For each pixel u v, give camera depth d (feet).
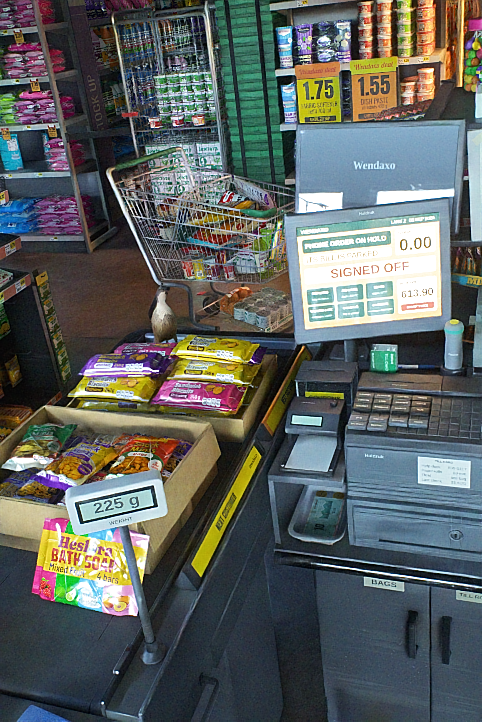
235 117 16.859
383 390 4.874
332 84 15.259
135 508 3.097
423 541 4.734
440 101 6.344
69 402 5.910
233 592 4.308
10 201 19.609
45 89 18.000
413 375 4.969
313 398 5.054
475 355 4.854
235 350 5.511
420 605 5.034
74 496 3.022
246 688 5.179
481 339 4.853
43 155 20.020
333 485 4.673
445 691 5.348
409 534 4.742
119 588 3.789
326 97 15.418
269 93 16.340
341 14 16.082
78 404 5.702
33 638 3.763
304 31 15.203
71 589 3.885
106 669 3.534
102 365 5.482
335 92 15.315
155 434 4.908
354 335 5.292
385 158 5.372
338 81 15.195
